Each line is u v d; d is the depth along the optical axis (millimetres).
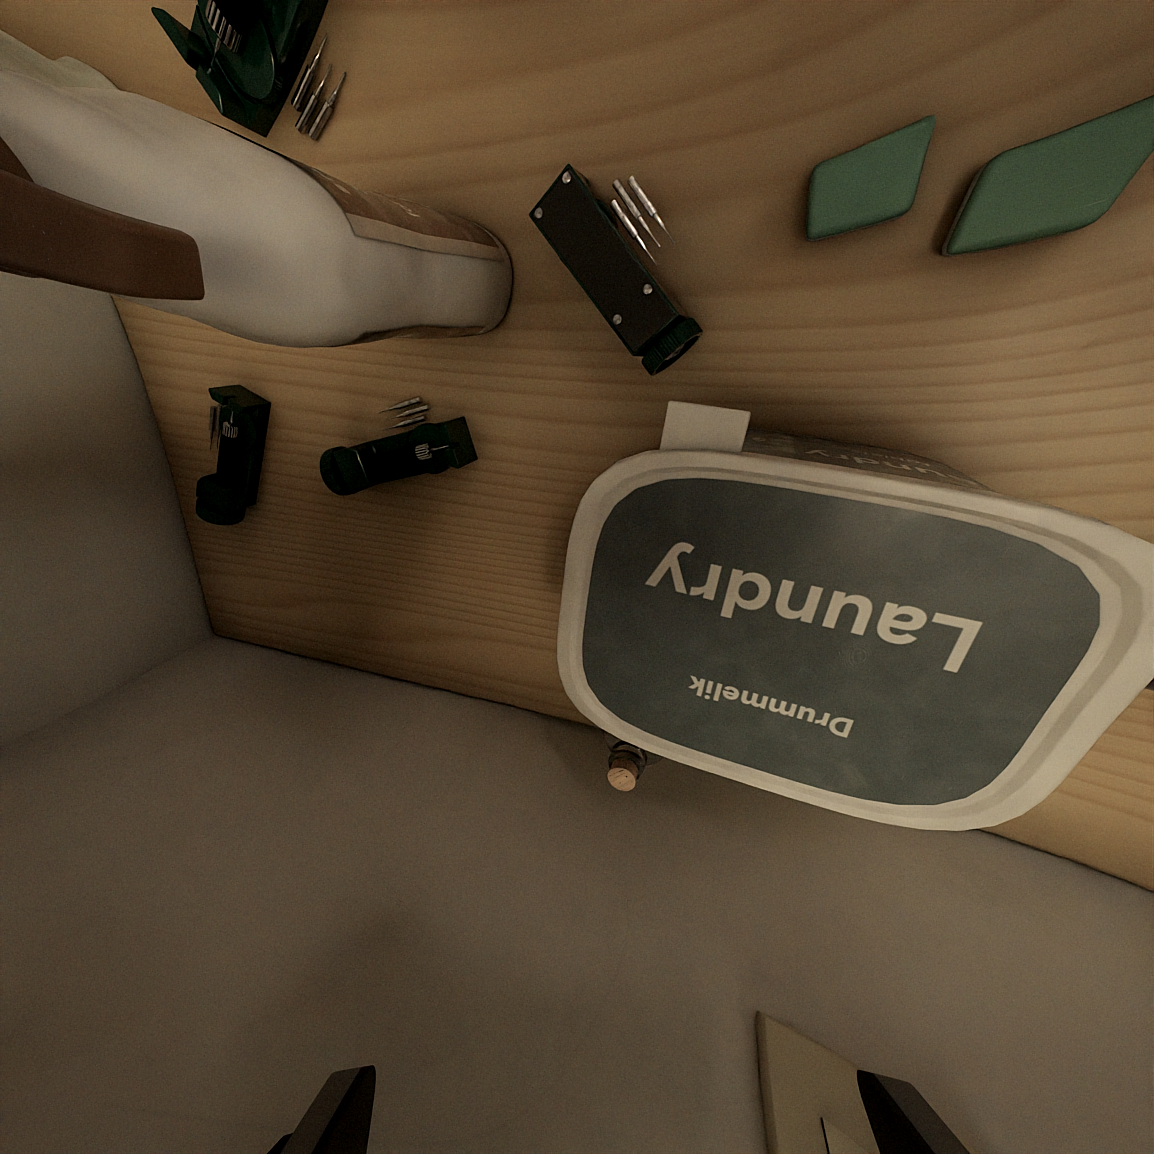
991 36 247
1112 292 258
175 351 425
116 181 163
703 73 268
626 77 277
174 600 505
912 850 353
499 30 288
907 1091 107
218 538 487
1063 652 207
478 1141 235
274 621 505
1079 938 324
